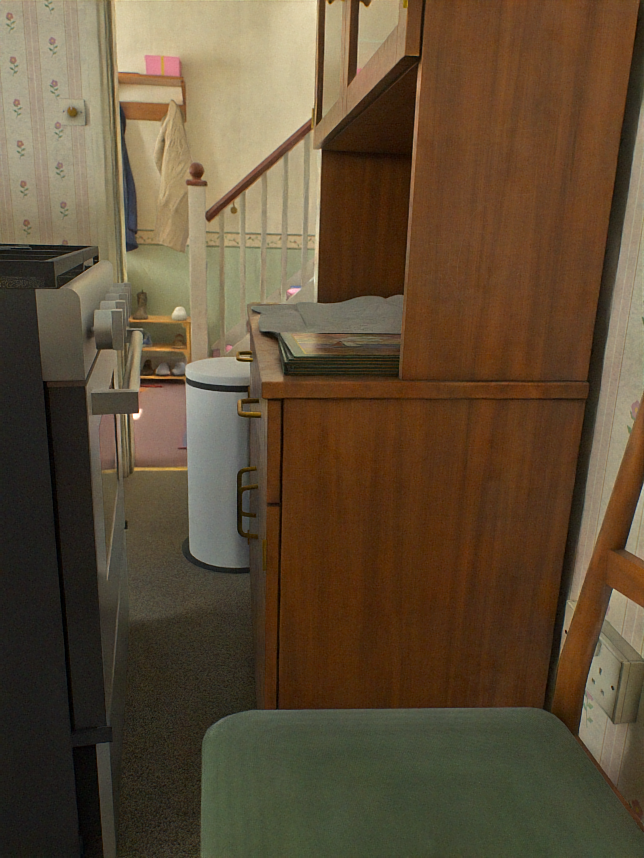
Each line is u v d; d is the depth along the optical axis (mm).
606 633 864
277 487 888
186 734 1377
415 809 635
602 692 855
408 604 957
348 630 957
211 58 4198
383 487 904
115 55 2514
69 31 2337
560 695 789
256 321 1401
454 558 946
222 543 2011
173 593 1909
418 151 798
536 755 702
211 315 4619
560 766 688
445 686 1002
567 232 845
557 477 931
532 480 928
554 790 658
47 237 2506
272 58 4239
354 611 950
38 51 2342
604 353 900
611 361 883
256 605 1314
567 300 869
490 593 968
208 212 3627
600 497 911
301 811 626
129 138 4264
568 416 909
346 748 704
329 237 1702
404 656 980
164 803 1210
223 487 1963
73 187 2471
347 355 880
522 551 956
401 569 941
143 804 1207
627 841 607
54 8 2314
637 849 601
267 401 857
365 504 908
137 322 4573
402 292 1761
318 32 1548
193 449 1989
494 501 930
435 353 867
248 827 610
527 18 773
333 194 1675
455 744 714
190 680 1543
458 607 968
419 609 961
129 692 1497
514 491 929
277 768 674
